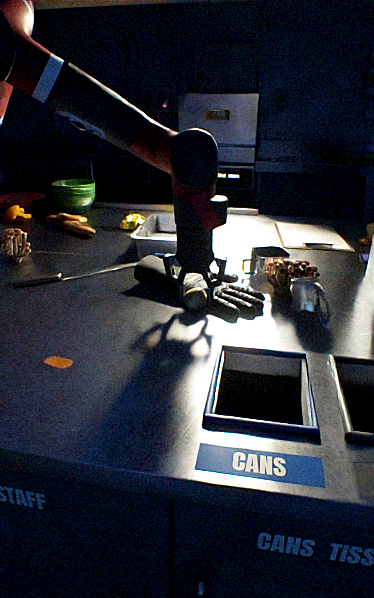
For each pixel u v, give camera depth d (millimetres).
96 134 853
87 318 899
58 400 648
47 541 654
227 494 509
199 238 839
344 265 1216
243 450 556
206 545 585
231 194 3745
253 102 3410
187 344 805
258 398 817
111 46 4103
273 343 811
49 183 3171
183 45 3984
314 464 533
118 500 579
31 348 786
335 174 3556
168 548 605
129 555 628
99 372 718
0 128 3608
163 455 547
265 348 777
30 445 559
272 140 4174
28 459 552
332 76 3859
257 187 3737
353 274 1151
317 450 556
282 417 1006
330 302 983
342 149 4084
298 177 4297
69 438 573
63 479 555
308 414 622
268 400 814
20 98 3857
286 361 769
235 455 547
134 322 884
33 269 1164
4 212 1709
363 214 4270
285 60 3877
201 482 509
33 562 689
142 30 3992
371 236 1383
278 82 3967
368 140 4027
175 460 540
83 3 963
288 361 768
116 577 660
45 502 612
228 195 3754
